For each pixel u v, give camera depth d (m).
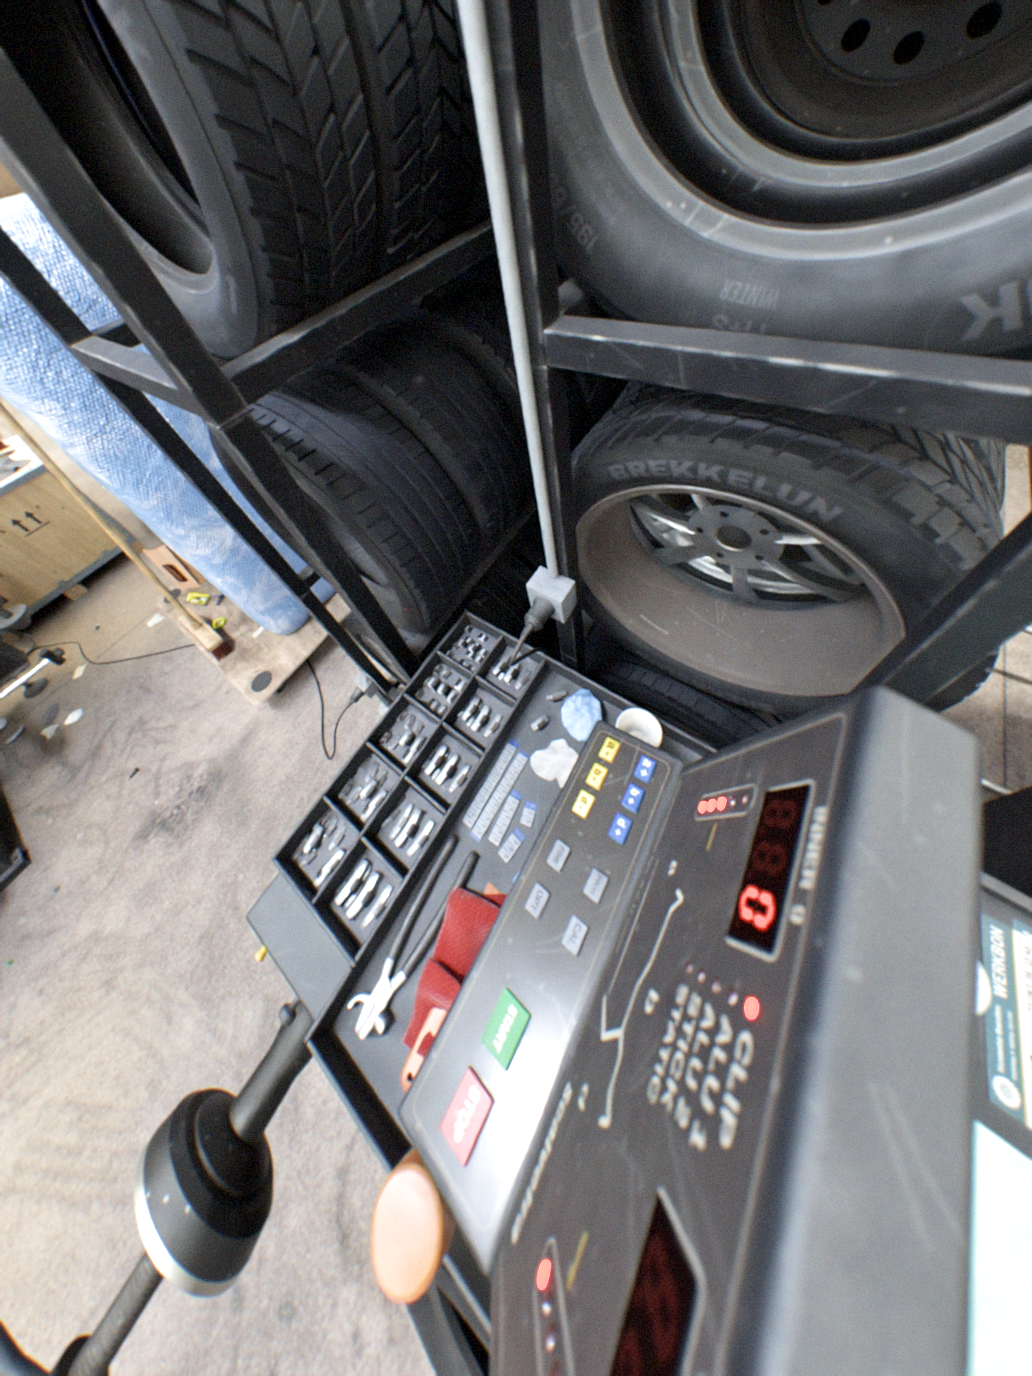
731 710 0.963
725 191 0.466
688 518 0.813
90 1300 0.961
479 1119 0.357
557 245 0.447
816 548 0.814
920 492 0.450
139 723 1.911
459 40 0.513
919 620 0.497
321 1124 1.072
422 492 0.769
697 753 0.734
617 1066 0.289
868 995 0.171
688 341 0.373
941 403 0.292
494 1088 0.369
